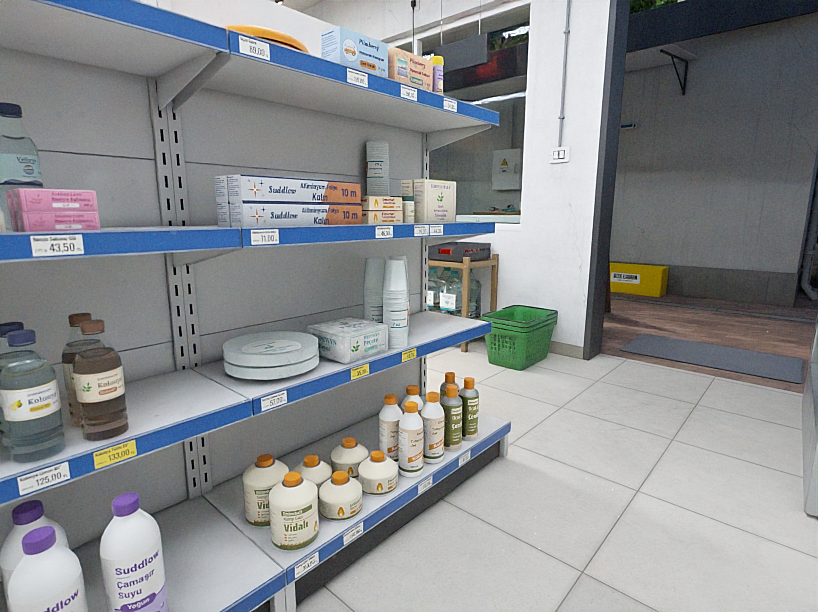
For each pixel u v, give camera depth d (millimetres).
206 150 1104
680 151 4748
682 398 2181
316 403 1458
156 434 806
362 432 1537
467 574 1115
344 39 1023
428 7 3142
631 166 5077
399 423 1273
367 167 1443
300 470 1183
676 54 4245
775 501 1402
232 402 927
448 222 1388
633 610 1015
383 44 1107
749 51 4272
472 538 1239
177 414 872
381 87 1092
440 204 1348
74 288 942
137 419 850
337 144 1391
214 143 1116
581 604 1031
